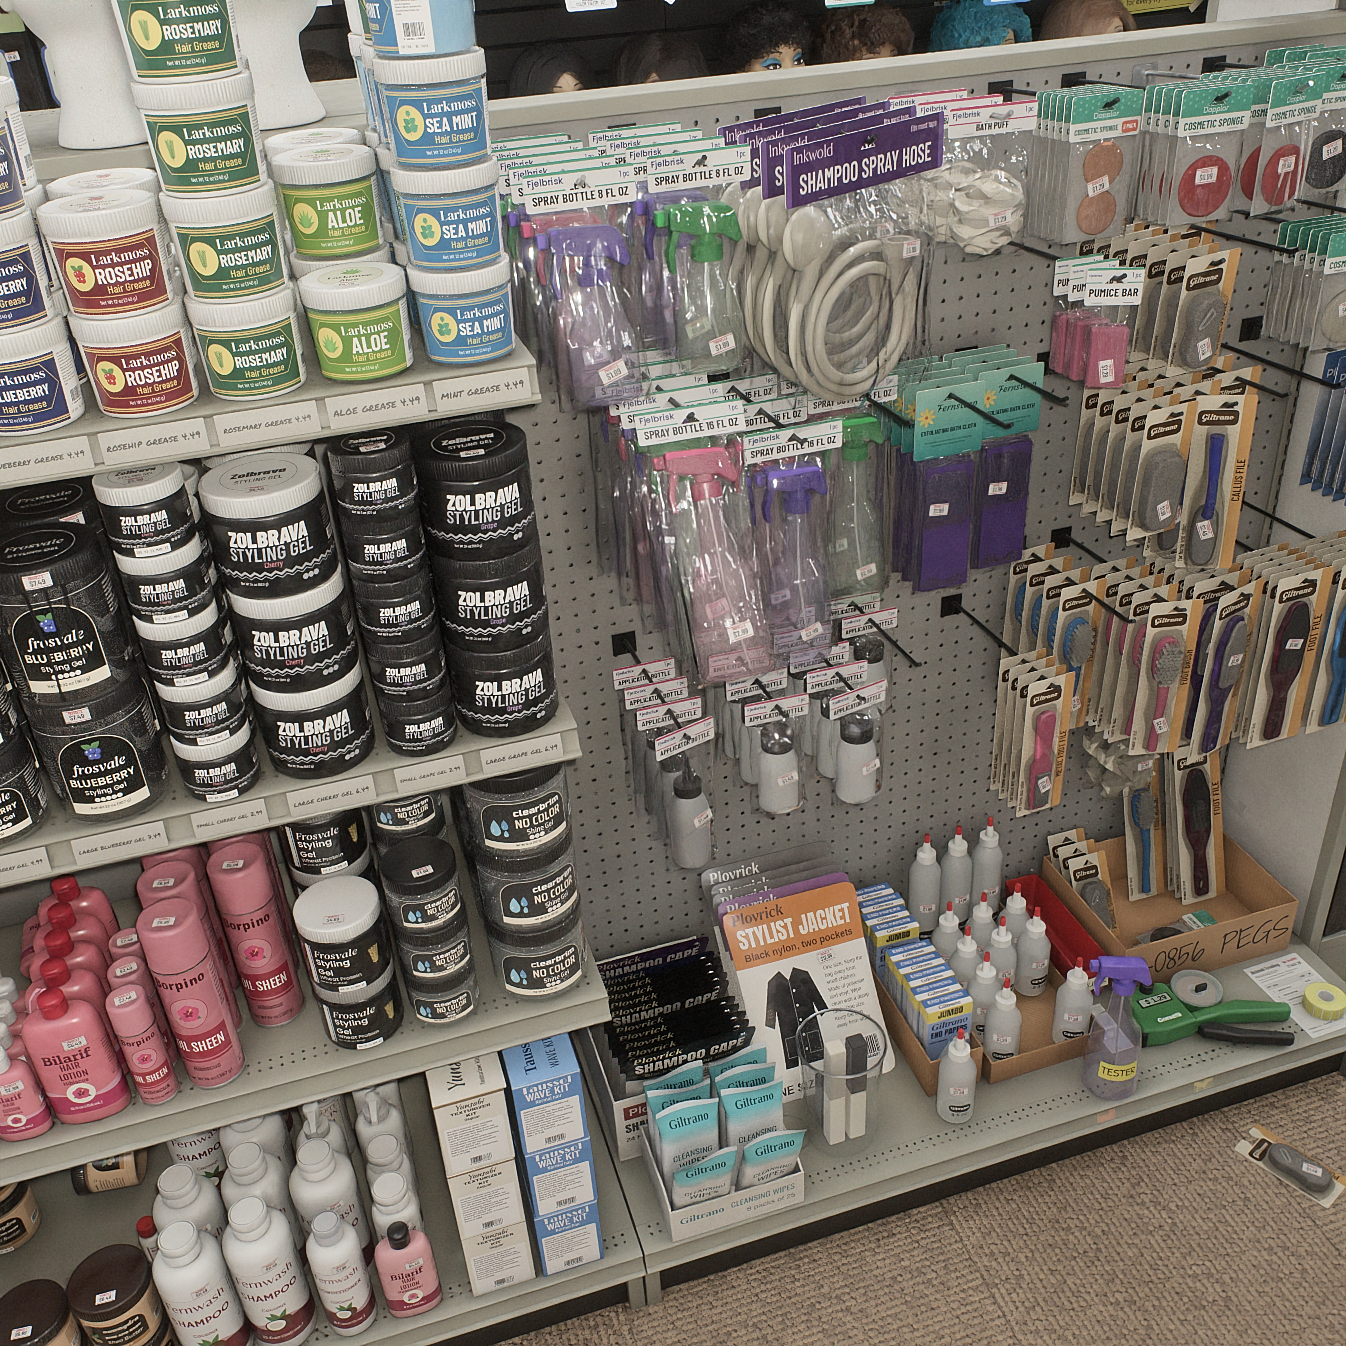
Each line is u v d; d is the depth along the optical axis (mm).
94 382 1135
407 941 1530
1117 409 1679
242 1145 1742
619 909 2122
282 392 1172
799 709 1695
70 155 1384
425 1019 1595
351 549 1272
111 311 1094
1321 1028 2110
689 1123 1818
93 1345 1667
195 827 1339
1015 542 1843
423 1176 1967
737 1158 1879
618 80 3099
